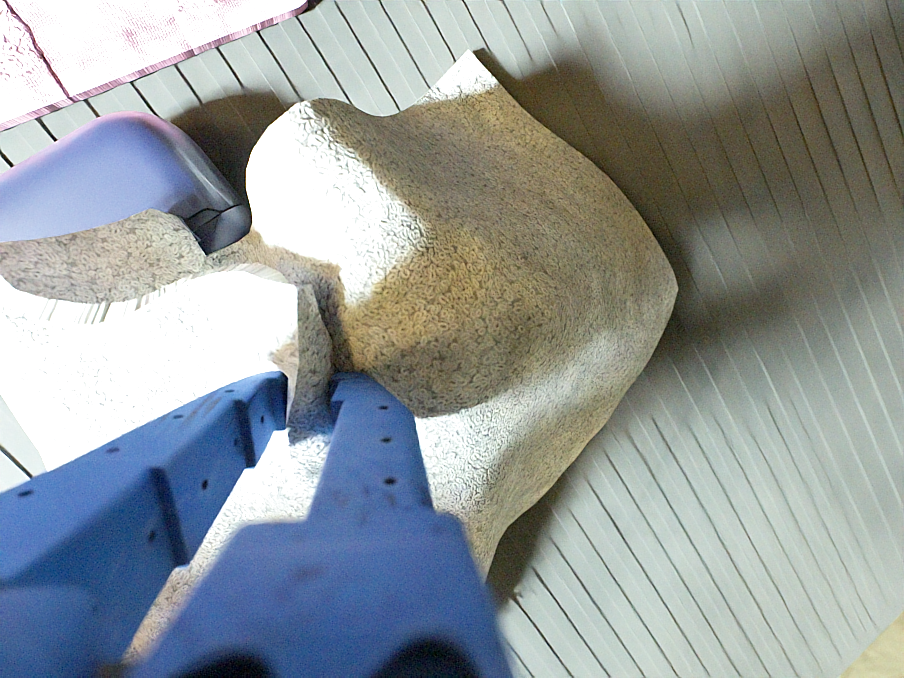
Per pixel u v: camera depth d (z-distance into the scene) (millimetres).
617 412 191
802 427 219
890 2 204
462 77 152
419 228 92
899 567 249
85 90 126
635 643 207
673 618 211
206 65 137
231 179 143
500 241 105
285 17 140
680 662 215
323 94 147
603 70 171
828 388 220
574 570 193
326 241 89
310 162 87
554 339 106
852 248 214
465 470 103
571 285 113
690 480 205
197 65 137
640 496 198
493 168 140
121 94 132
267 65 141
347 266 90
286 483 98
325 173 87
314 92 146
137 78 133
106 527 55
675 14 177
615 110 174
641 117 178
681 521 206
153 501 64
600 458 190
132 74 130
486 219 109
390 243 90
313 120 87
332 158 87
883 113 211
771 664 231
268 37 141
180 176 117
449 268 93
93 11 125
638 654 208
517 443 116
